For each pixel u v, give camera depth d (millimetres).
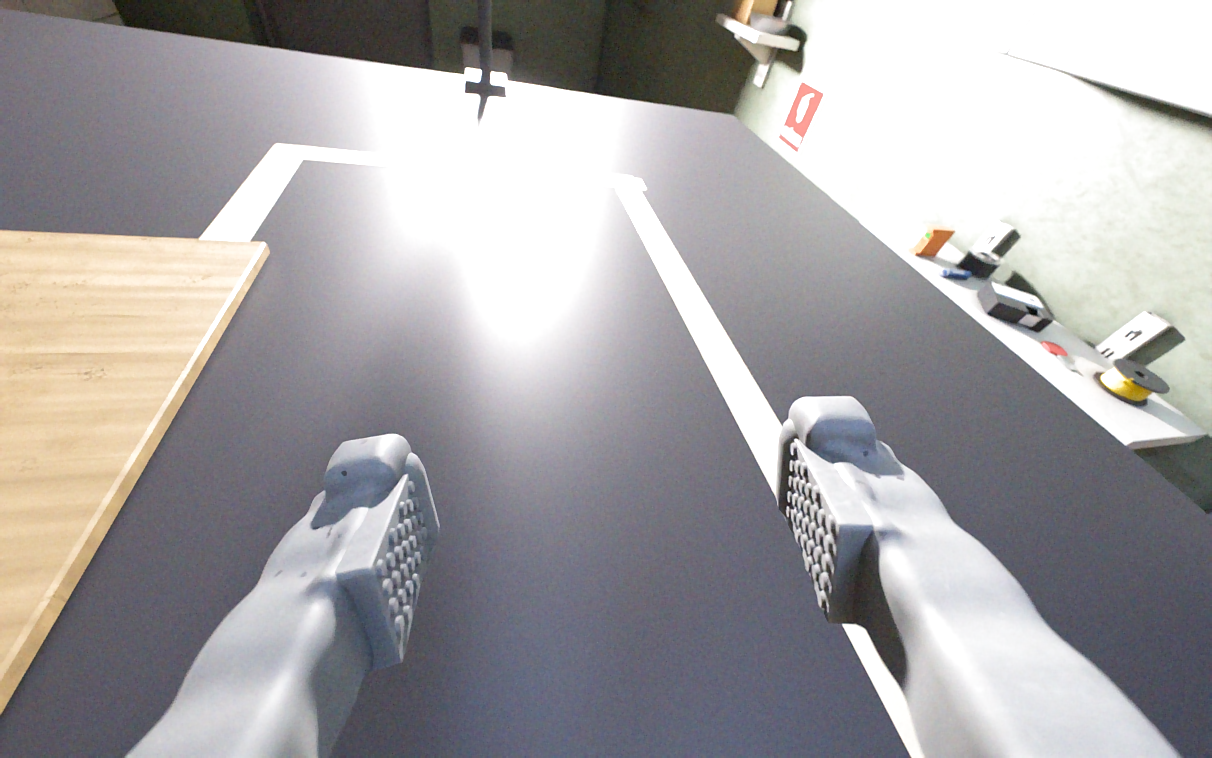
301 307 266
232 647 58
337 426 214
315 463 199
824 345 335
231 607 156
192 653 146
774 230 469
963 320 402
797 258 431
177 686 139
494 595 174
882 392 307
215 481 185
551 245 367
